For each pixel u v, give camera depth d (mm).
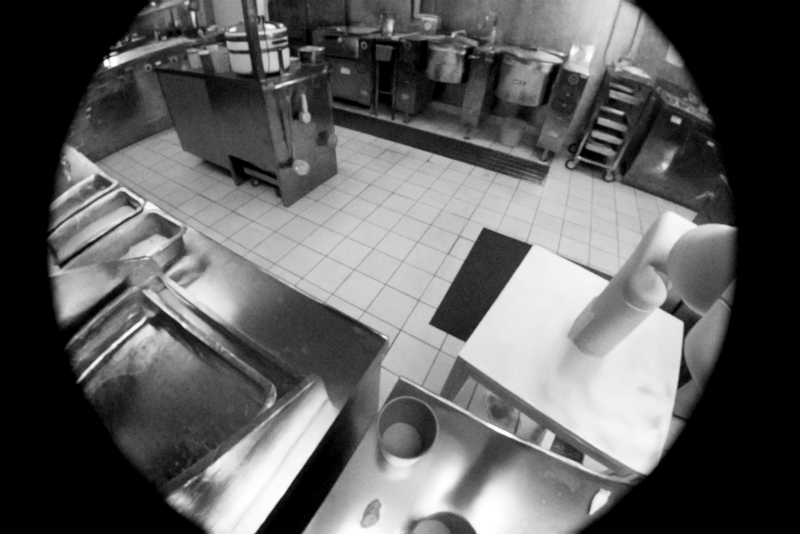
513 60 2506
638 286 457
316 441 396
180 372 436
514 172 2862
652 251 414
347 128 3379
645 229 2307
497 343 606
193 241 668
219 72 1817
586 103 3089
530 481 366
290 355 487
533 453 393
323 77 2023
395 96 3430
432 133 3402
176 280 583
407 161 2873
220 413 399
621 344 610
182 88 2012
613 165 2696
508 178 2744
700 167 2314
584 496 345
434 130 3470
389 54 3080
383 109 3901
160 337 475
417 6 3244
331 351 498
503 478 370
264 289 583
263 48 1617
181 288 516
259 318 534
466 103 3058
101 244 562
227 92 1801
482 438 409
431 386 1333
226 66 1943
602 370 565
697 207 2552
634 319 487
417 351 1456
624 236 2219
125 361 436
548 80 2546
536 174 2865
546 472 374
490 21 3070
